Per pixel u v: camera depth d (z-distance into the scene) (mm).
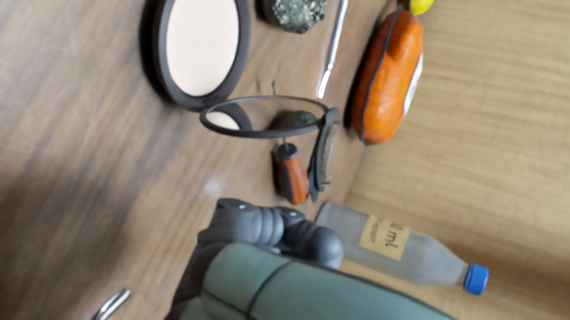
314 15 282
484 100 653
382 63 488
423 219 612
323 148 449
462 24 712
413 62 504
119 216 204
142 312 243
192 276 102
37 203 160
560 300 529
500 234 578
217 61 228
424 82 691
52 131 157
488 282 560
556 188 580
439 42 711
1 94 135
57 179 165
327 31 380
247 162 309
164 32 178
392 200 634
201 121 199
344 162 573
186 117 229
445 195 617
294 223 145
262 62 287
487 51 682
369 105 483
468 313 553
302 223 145
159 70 185
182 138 231
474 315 551
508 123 631
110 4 164
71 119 163
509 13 696
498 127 632
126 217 208
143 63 189
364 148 664
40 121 151
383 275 599
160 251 243
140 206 215
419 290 580
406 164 649
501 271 561
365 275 605
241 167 303
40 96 148
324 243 140
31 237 161
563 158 591
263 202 358
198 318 101
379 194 643
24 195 153
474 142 634
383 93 481
